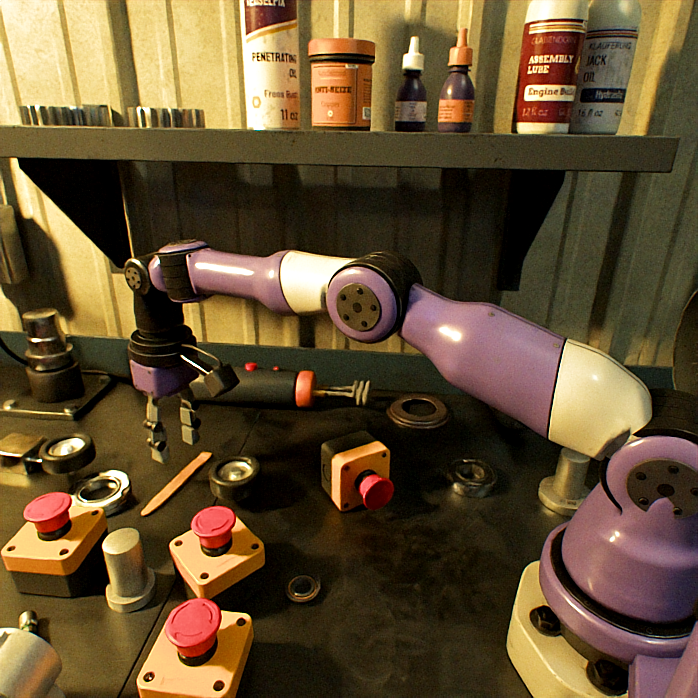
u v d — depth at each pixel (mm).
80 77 753
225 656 374
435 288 825
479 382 352
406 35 689
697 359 635
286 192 771
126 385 857
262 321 881
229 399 786
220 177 790
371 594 484
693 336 632
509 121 719
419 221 787
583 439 330
